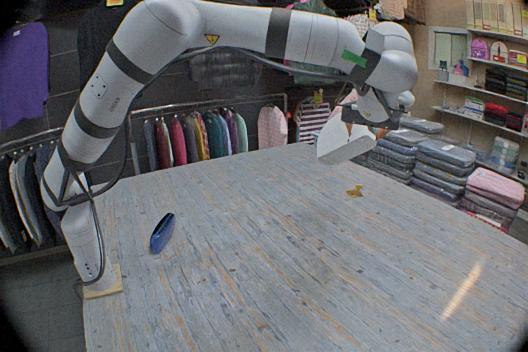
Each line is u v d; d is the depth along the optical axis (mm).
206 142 1631
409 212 929
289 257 732
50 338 966
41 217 1150
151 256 713
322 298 586
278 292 609
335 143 744
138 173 1612
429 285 581
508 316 406
